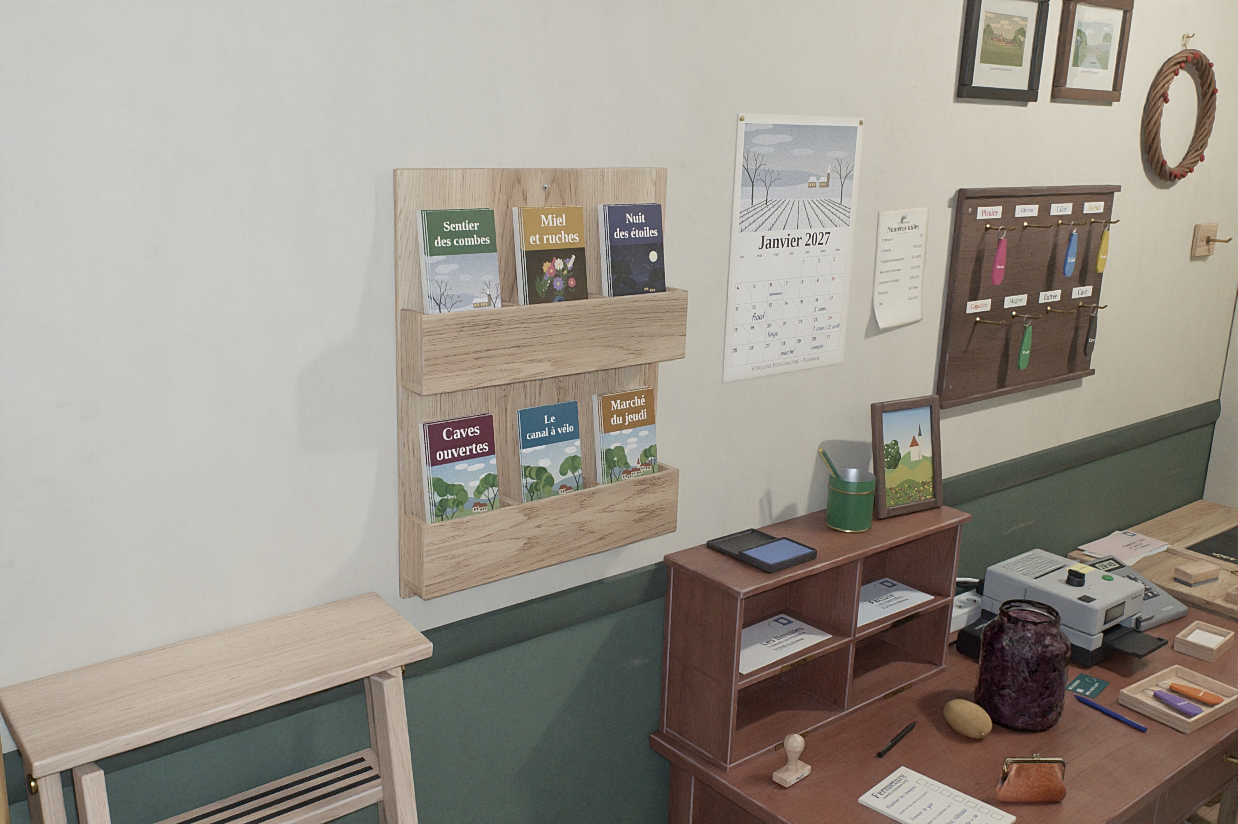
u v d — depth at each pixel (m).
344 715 1.519
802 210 1.878
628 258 1.610
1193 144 2.677
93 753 1.155
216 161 1.256
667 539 1.844
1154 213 2.655
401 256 1.411
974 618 2.365
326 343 1.387
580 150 1.567
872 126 1.948
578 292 1.558
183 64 1.212
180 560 1.328
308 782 1.417
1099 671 2.181
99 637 1.286
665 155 1.667
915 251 2.099
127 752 1.324
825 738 1.911
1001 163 2.216
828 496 1.982
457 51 1.415
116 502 1.266
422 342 1.392
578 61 1.533
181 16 1.200
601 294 1.628
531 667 1.715
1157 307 2.767
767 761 1.836
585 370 1.566
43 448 1.205
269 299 1.329
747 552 1.819
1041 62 2.197
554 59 1.508
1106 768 1.851
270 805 1.369
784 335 1.917
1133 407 2.800
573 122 1.550
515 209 1.494
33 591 1.230
